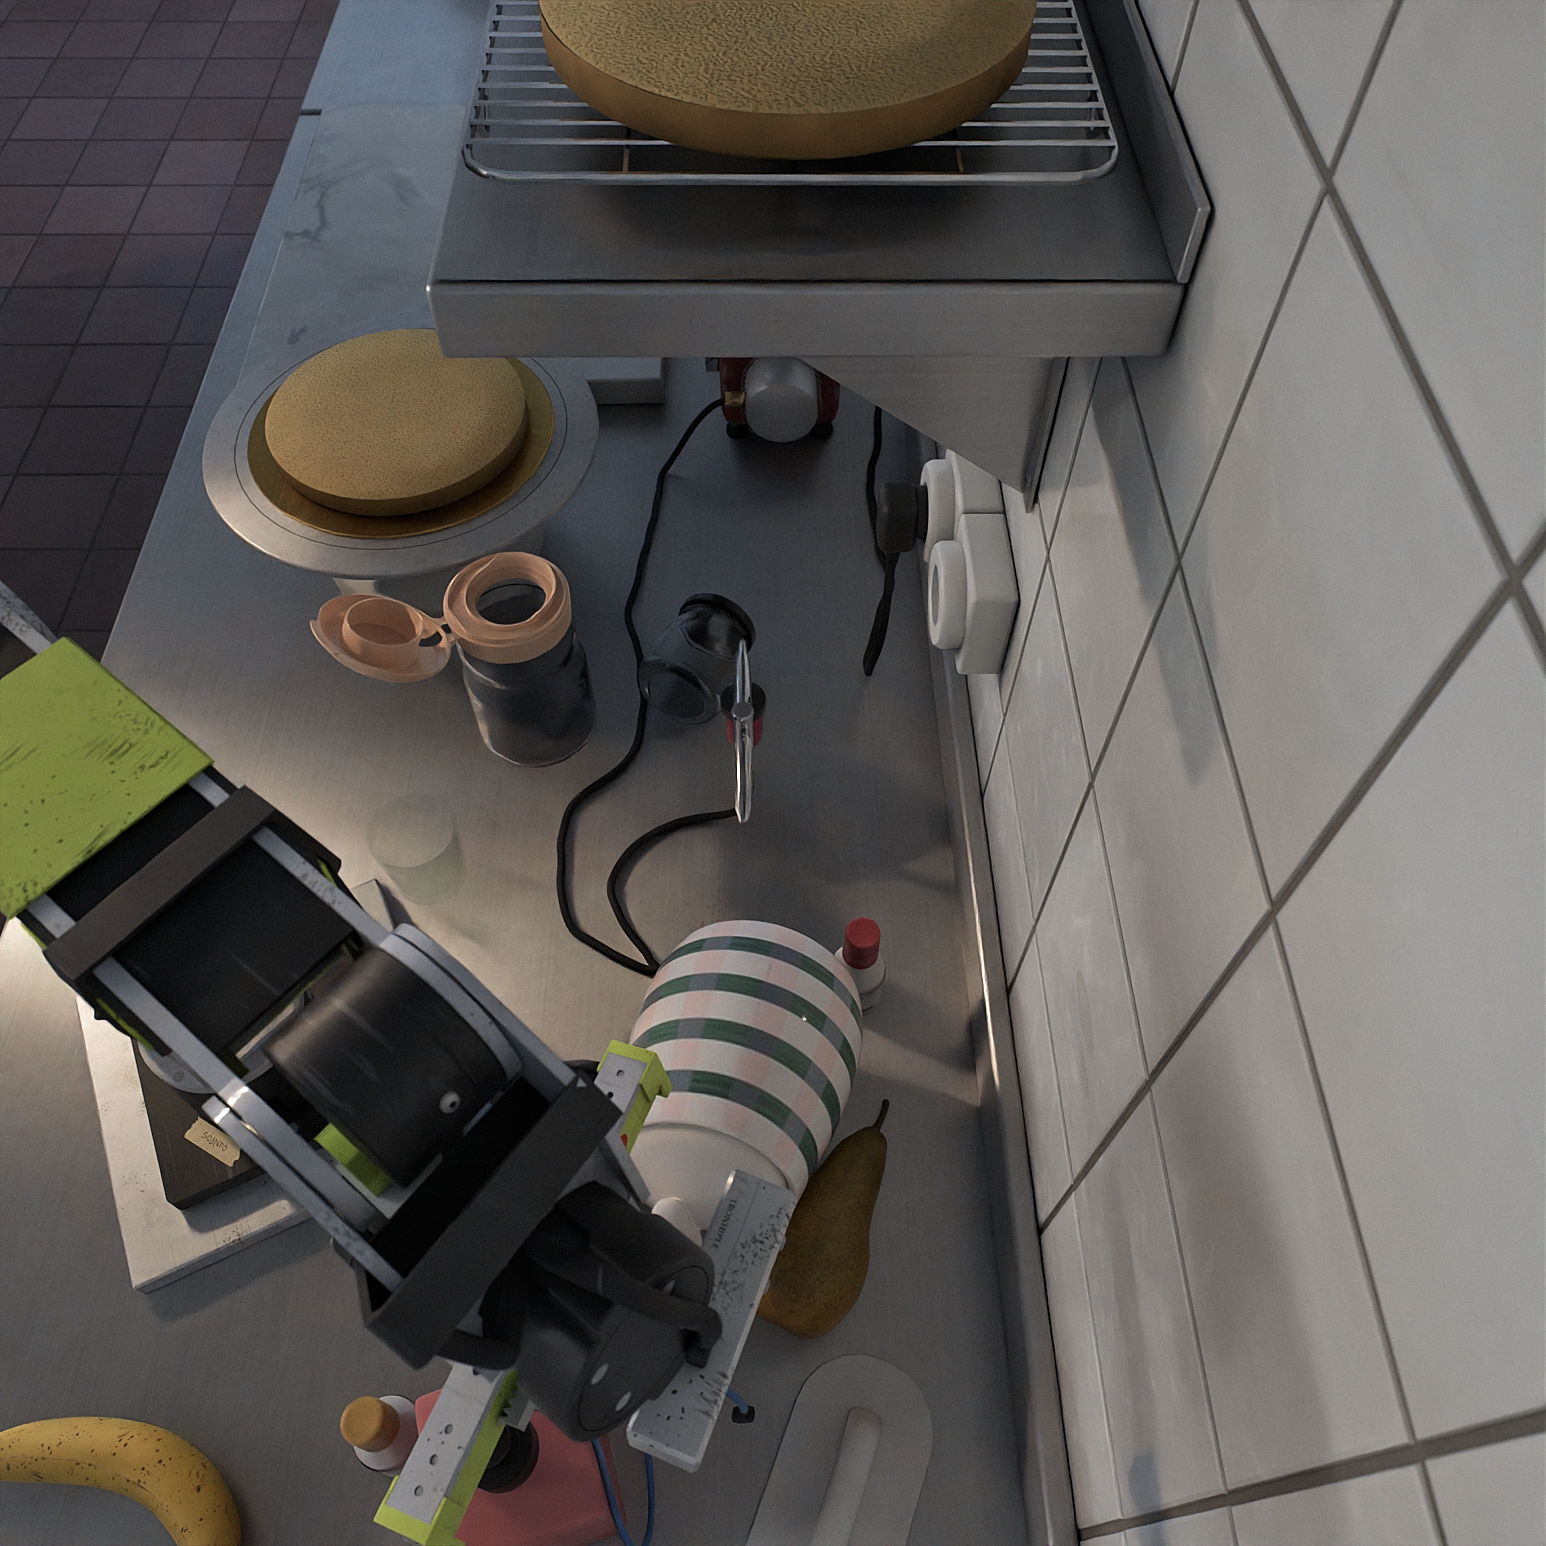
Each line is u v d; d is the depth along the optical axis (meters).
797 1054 0.691
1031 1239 0.712
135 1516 0.684
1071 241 0.465
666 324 0.460
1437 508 0.291
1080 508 0.608
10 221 2.879
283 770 0.957
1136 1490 0.535
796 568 1.079
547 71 0.529
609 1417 0.362
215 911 0.356
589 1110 0.342
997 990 0.797
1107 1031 0.572
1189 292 0.454
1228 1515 0.430
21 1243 0.762
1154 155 0.472
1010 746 0.781
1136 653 0.523
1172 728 0.478
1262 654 0.392
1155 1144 0.504
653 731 0.981
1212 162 0.430
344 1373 0.724
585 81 0.466
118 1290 0.748
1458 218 0.281
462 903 0.895
